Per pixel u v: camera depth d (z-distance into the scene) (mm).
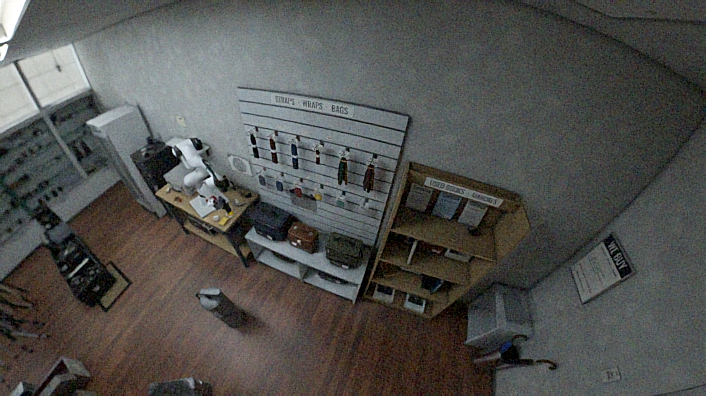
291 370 1645
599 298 897
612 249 902
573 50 634
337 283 2185
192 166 1562
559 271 1334
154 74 1660
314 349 1804
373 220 1777
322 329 1953
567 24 588
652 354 465
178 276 2186
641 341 544
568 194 1022
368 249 2058
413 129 1202
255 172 1967
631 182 787
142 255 2305
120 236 2457
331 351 1800
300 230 1927
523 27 681
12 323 1070
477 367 1611
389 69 1040
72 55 2010
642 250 704
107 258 2172
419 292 1799
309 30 1039
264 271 2377
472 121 1040
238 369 1592
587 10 396
